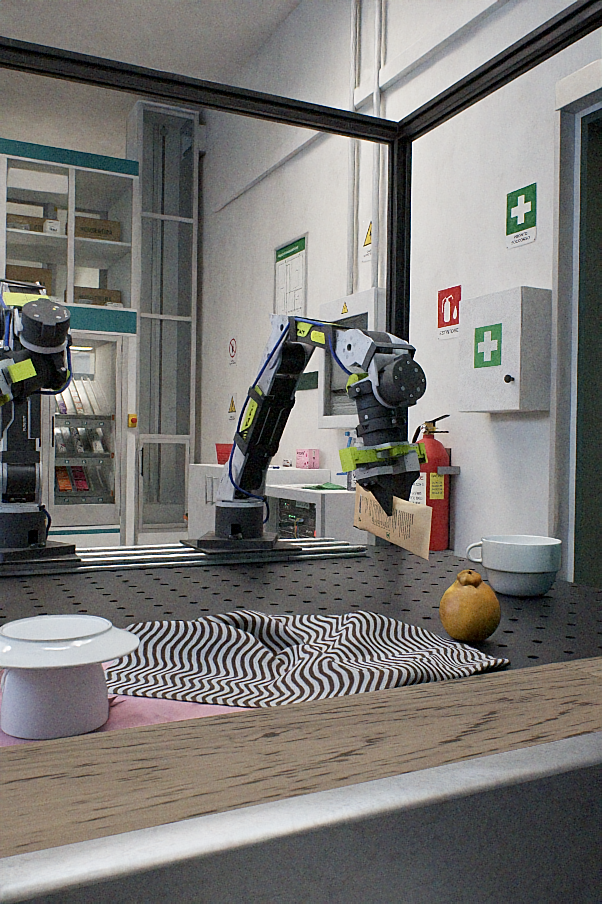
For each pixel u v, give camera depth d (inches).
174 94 60.21
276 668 29.91
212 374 216.35
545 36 51.84
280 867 10.55
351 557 61.32
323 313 147.66
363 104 144.63
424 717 15.20
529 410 102.04
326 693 26.98
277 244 178.91
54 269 235.56
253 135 192.01
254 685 28.46
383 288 132.46
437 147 124.87
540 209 104.33
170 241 231.39
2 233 196.32
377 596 45.84
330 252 156.37
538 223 104.65
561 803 12.85
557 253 98.01
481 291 115.01
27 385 41.18
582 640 36.07
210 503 165.81
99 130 241.47
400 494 46.04
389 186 69.66
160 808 11.27
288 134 174.21
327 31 158.25
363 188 145.18
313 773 12.55
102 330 207.94
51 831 10.55
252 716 15.13
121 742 13.72
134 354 212.06
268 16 175.14
